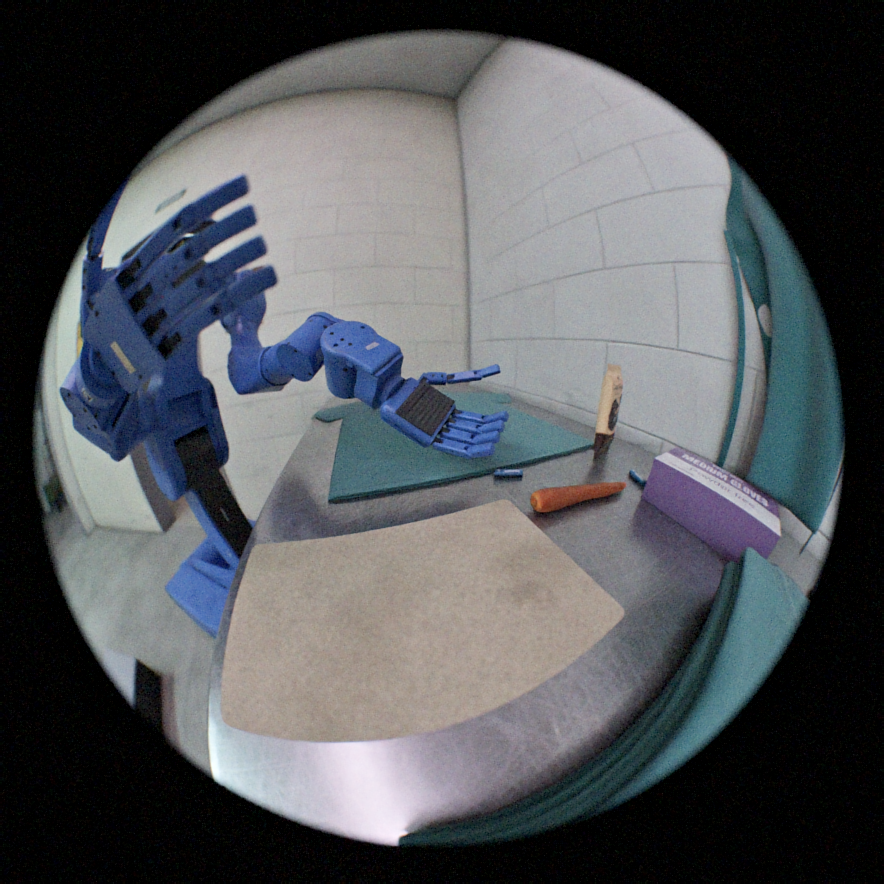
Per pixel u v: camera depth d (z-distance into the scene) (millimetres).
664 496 209
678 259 204
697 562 119
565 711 57
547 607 137
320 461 392
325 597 147
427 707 74
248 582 140
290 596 140
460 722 64
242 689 50
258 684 60
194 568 434
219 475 429
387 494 300
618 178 204
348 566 182
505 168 526
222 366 808
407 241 915
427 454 408
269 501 268
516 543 208
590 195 313
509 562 187
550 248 542
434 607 148
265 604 126
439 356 1190
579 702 60
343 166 601
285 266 765
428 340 1142
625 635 94
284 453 1074
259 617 112
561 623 121
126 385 59
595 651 92
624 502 248
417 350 1142
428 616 140
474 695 81
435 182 796
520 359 841
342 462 378
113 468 499
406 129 545
